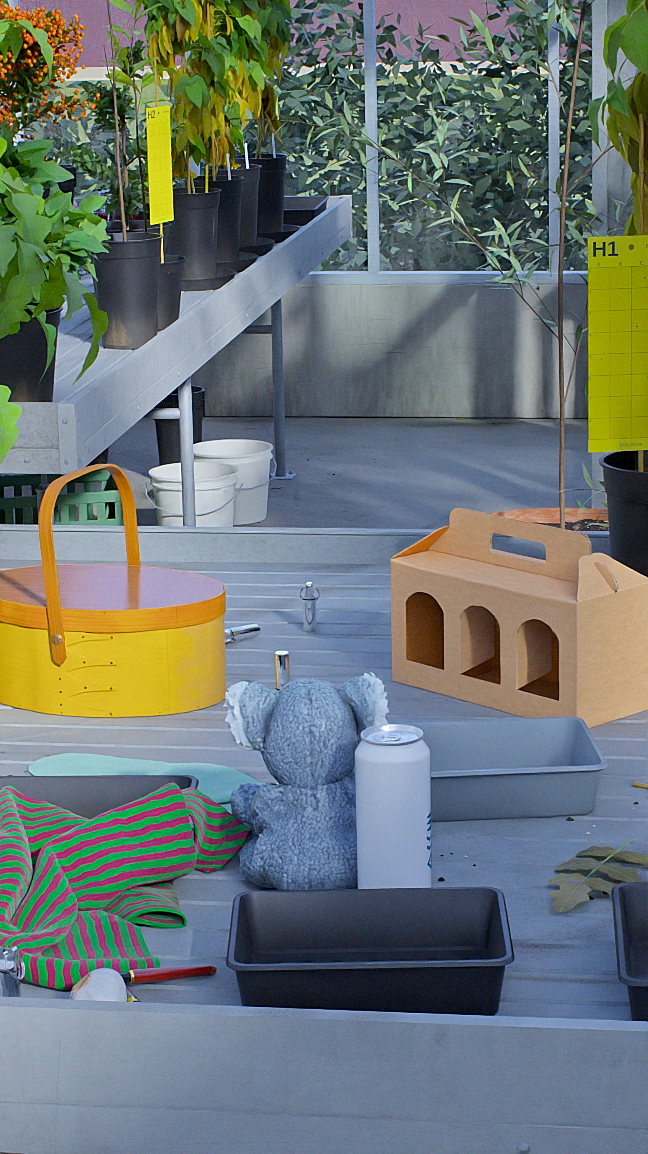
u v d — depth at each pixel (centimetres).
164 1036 200.2
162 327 570.6
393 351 868.2
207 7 654.9
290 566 357.3
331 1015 198.5
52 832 236.6
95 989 205.5
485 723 267.6
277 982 206.8
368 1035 197.7
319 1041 198.4
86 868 231.1
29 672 292.2
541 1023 196.2
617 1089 195.8
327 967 205.7
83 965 216.0
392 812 225.6
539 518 542.5
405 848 226.6
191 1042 200.0
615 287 297.7
